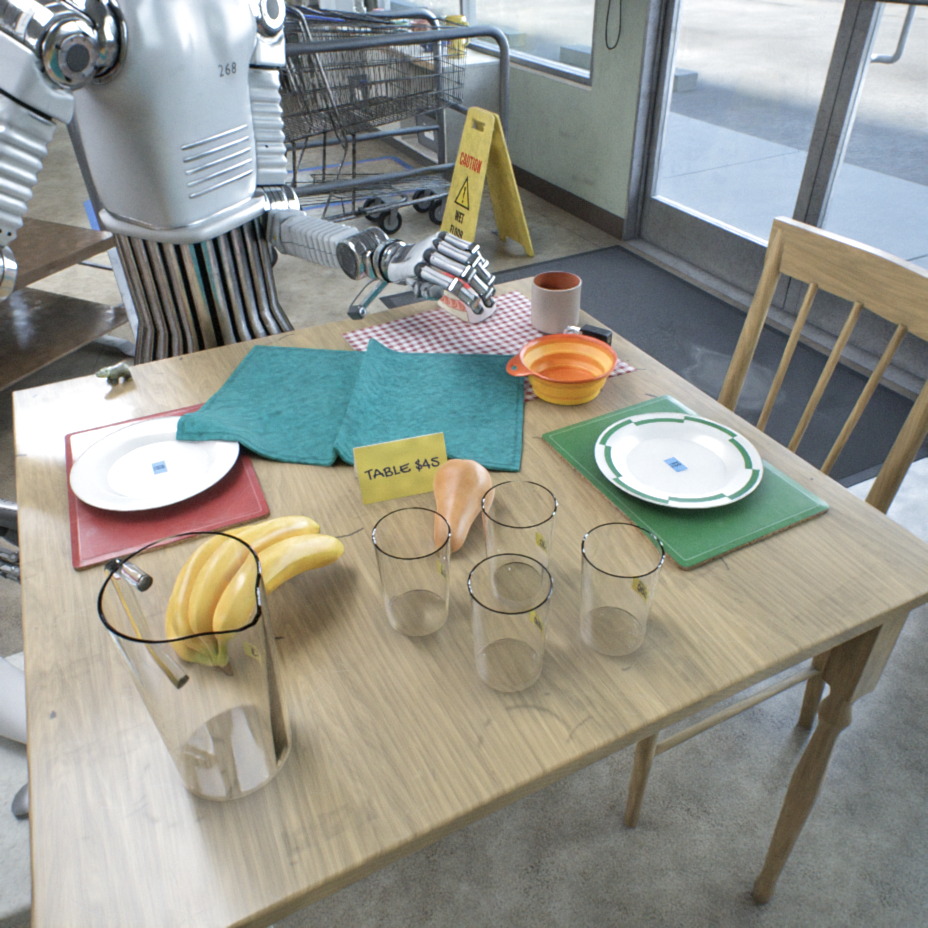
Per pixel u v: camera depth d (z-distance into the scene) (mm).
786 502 907
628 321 2972
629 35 3246
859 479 2155
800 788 1078
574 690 708
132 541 878
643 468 958
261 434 1047
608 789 1434
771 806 1404
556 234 3753
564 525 892
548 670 727
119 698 714
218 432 1011
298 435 1048
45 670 743
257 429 1056
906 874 1309
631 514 896
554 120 3898
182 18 1089
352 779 642
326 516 915
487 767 648
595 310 3057
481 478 878
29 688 726
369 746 667
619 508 905
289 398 1126
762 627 764
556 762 650
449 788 634
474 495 870
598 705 695
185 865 591
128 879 584
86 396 1150
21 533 904
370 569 841
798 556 843
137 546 872
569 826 1380
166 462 992
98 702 711
